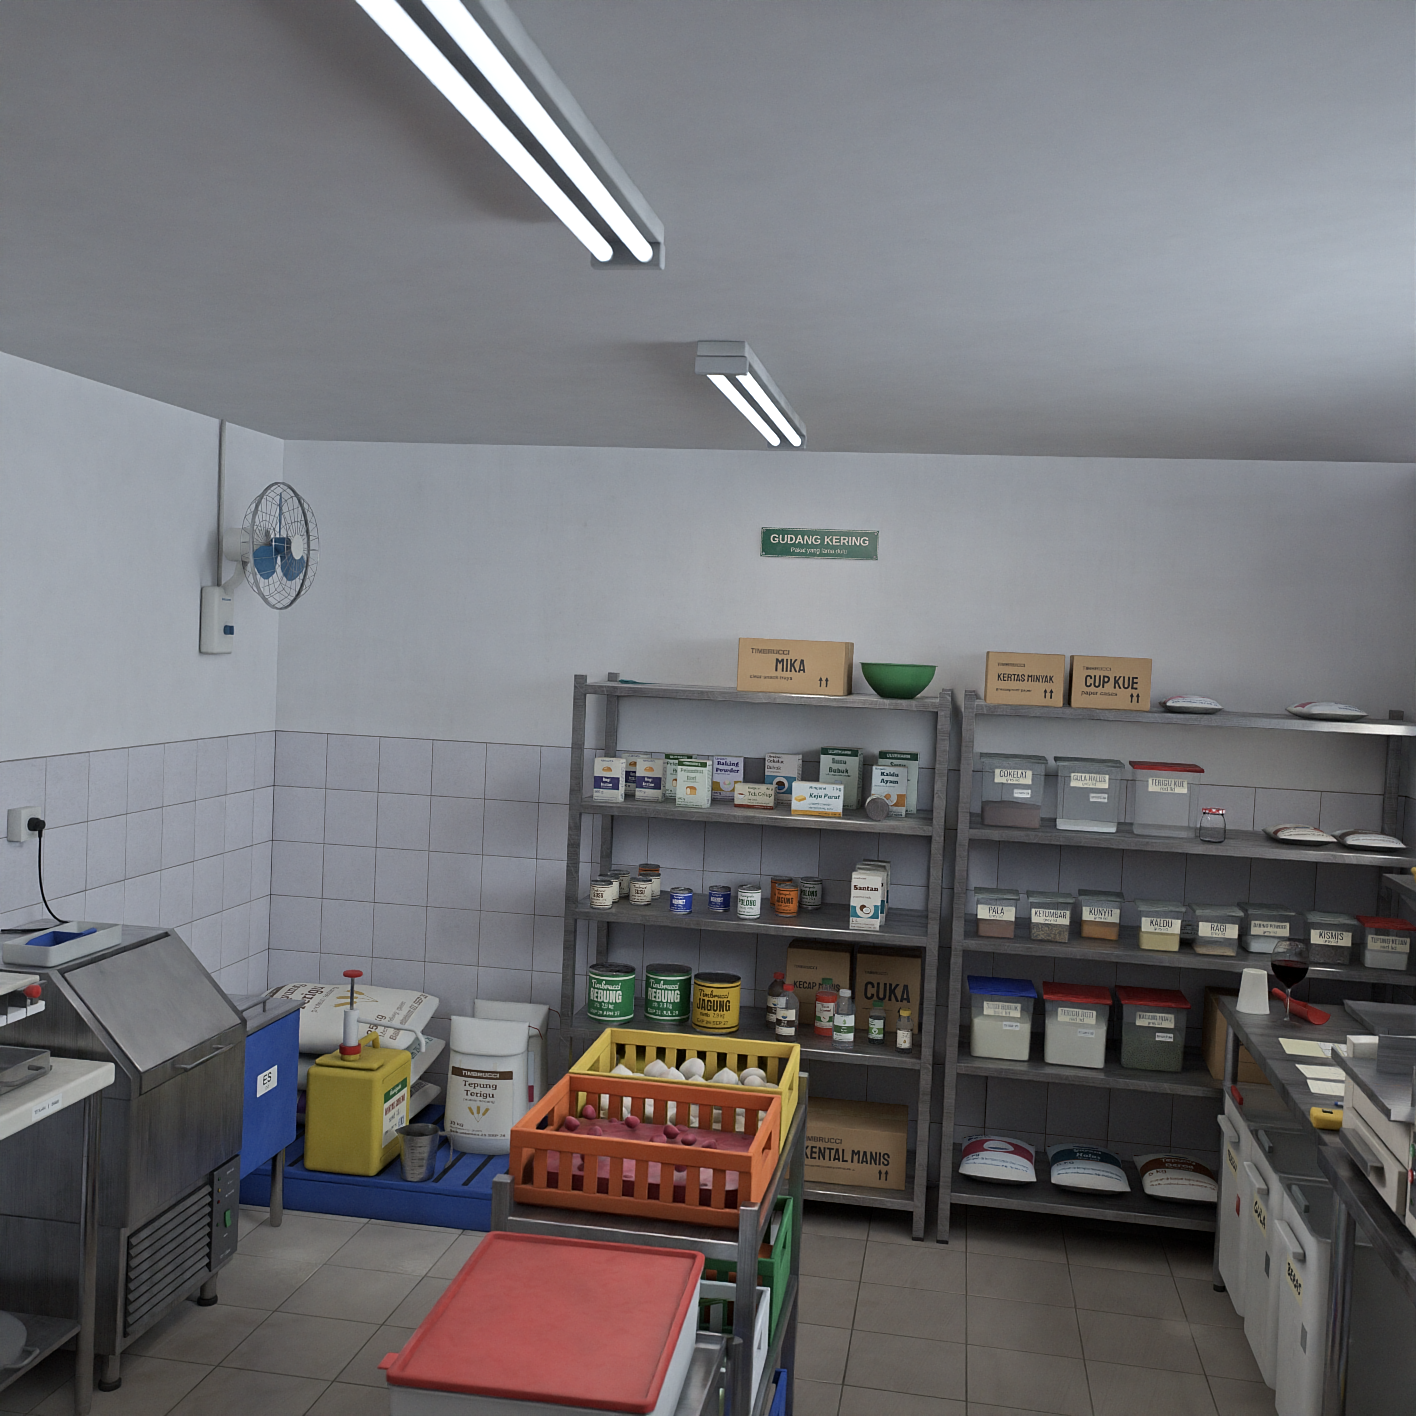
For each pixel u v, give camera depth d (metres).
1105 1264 4.440
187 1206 3.690
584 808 4.683
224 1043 3.821
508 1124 4.758
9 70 1.810
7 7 1.622
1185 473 4.789
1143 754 4.844
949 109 1.791
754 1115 2.707
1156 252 2.380
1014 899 4.511
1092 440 4.465
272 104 1.881
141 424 4.424
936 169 2.015
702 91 1.767
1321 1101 3.302
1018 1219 4.758
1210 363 3.243
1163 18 1.516
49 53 1.748
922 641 4.956
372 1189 4.524
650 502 5.101
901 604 4.964
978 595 4.918
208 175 2.194
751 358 3.286
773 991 4.795
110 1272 3.433
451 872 5.274
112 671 4.339
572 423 4.583
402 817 5.299
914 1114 5.016
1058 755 4.892
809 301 2.817
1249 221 2.194
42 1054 3.233
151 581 4.519
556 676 5.183
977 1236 4.604
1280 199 2.086
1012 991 4.556
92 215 2.446
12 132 2.043
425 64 1.548
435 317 3.114
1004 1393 3.643
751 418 3.878
